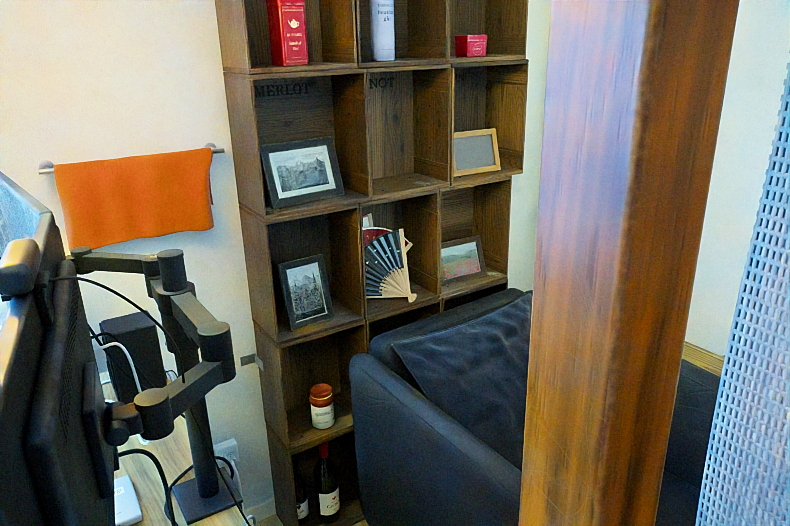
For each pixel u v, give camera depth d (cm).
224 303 169.9
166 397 62.2
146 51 141.3
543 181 20.0
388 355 149.0
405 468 136.4
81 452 51.3
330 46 157.4
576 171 18.3
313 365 189.7
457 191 201.1
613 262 17.4
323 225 177.3
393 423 136.5
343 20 149.1
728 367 16.0
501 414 143.9
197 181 149.4
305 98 163.2
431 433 125.5
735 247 174.9
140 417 61.4
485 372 149.8
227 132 156.7
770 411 15.1
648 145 16.0
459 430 122.1
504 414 144.0
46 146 135.9
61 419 44.4
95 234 140.5
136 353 126.5
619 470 19.9
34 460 40.1
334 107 167.5
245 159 149.6
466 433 121.2
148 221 146.3
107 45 136.7
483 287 194.8
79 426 52.9
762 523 16.0
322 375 192.6
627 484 20.3
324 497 189.2
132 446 115.7
